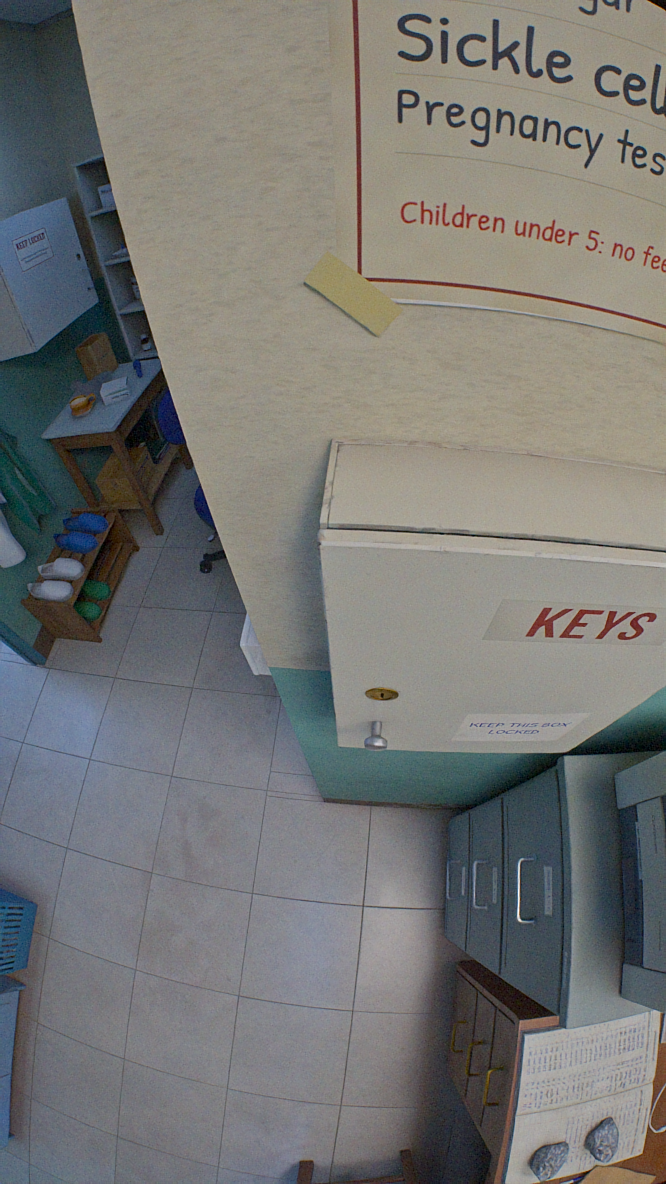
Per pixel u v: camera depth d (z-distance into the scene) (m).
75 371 1.958
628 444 0.212
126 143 0.111
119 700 1.831
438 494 0.208
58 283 1.382
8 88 0.786
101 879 1.381
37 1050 0.921
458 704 0.345
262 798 1.570
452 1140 0.736
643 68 0.058
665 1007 0.302
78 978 1.137
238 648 1.957
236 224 0.145
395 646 0.270
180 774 1.634
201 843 1.474
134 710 1.801
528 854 0.706
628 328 0.156
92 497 2.198
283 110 0.103
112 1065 0.932
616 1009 0.389
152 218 0.142
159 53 0.078
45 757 1.676
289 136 0.112
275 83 0.093
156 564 2.281
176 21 0.067
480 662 0.278
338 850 1.444
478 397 0.207
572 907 0.501
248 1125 0.817
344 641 0.271
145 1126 0.779
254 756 1.669
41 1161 0.572
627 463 0.220
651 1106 0.357
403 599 0.226
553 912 0.550
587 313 0.156
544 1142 0.363
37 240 1.179
